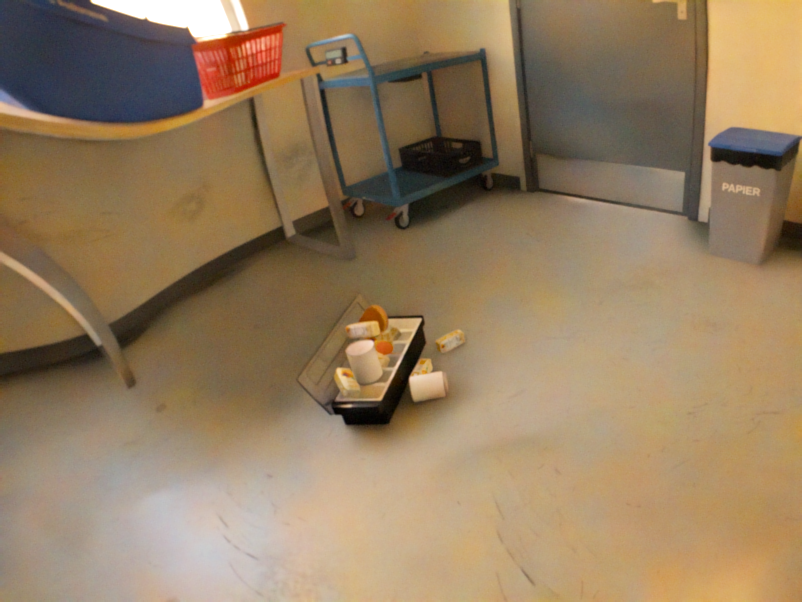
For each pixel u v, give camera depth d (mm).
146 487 1395
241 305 2300
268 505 1352
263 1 2270
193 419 1660
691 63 2328
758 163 2018
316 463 1472
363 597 1127
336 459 1480
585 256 2454
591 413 1564
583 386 1671
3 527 1326
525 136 3064
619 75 2563
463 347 1900
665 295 2107
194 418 1665
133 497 1360
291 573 1179
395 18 2986
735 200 2160
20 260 1513
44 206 1925
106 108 1637
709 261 2323
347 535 1266
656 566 1148
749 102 2268
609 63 2559
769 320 1908
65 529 1286
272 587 1145
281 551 1231
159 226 2256
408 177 3126
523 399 1638
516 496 1331
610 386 1662
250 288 2434
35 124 1458
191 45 1919
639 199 2846
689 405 1565
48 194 1924
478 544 1224
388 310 2159
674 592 1096
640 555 1173
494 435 1516
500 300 2166
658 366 1730
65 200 1948
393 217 3052
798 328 1854
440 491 1361
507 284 2278
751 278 2172
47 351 2025
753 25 2063
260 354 1955
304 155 2850
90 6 1577
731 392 1600
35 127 1458
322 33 2634
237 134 2469
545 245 2587
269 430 1598
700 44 2242
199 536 1257
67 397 1814
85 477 1441
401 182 3053
